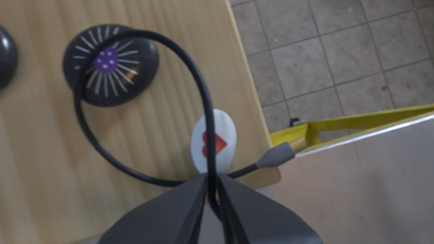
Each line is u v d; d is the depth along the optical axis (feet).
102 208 0.594
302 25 3.344
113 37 0.491
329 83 3.315
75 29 0.612
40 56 0.606
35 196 0.590
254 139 0.614
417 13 3.406
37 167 0.594
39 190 0.591
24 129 0.597
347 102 3.315
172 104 0.611
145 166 0.602
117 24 0.563
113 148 0.602
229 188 0.368
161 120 0.609
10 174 0.591
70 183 0.594
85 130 0.555
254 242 0.224
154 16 0.620
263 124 0.618
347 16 3.369
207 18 0.624
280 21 3.335
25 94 0.601
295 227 0.246
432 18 3.408
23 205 0.589
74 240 0.589
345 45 3.348
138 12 0.620
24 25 0.609
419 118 0.891
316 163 0.843
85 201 0.594
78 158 0.598
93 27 0.556
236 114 0.615
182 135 0.609
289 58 3.313
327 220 0.835
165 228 0.244
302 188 0.837
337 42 3.347
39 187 0.592
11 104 0.599
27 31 0.608
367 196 0.843
